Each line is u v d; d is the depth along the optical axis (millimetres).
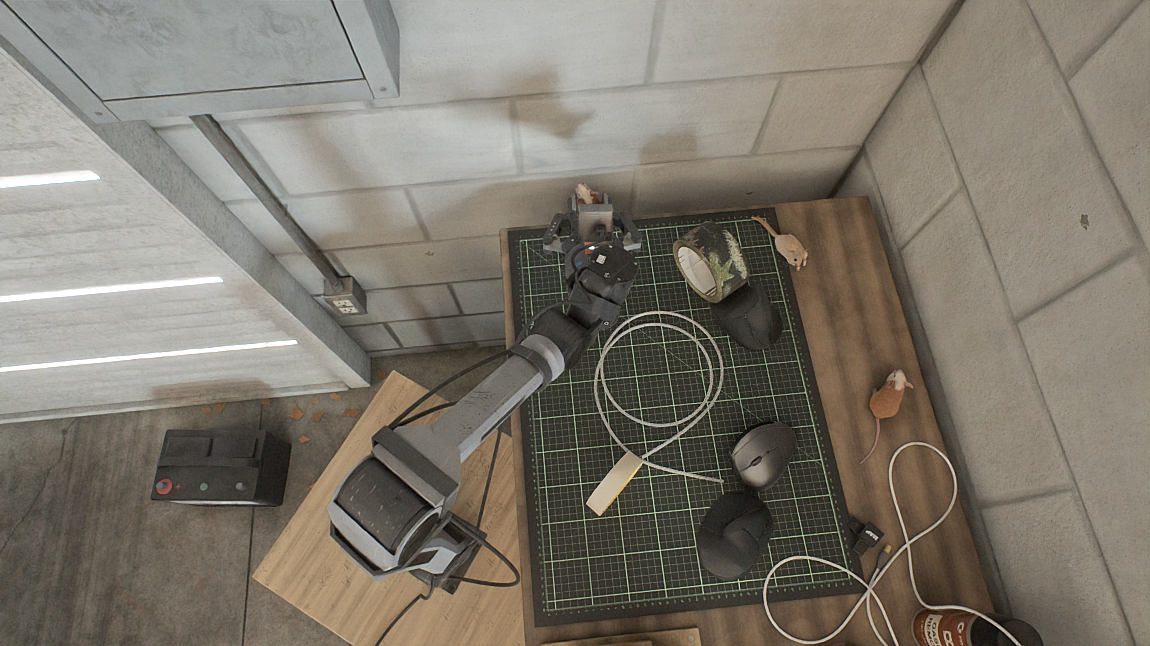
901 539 927
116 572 1747
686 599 898
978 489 939
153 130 961
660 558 918
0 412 1858
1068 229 732
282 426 1887
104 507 1810
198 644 1682
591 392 1007
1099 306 700
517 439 985
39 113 792
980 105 858
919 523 935
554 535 931
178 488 1654
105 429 1890
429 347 1921
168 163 991
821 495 947
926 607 895
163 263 1211
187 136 983
